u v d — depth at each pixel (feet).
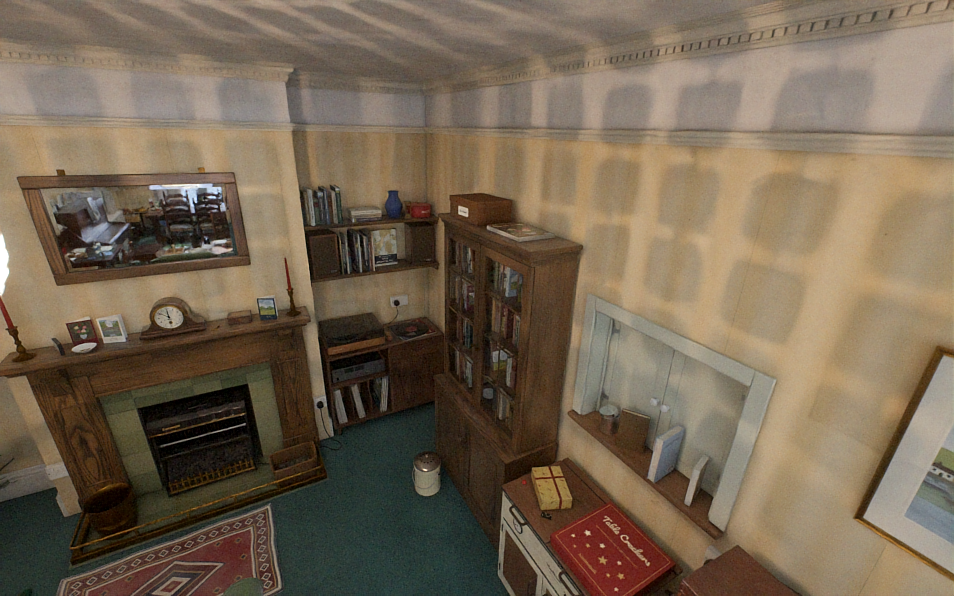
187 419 8.832
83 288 7.540
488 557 8.056
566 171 6.434
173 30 5.166
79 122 6.760
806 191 3.764
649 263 5.369
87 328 7.549
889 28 3.116
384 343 10.873
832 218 3.630
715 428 5.298
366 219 10.114
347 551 8.099
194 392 9.016
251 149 8.065
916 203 3.165
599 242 6.071
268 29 4.976
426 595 7.371
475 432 8.071
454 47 5.758
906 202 3.212
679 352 5.186
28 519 8.574
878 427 3.584
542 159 6.884
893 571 3.655
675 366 5.659
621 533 5.651
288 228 8.859
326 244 9.804
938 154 3.008
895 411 3.469
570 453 7.515
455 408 8.775
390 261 11.066
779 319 4.131
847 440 3.796
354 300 11.363
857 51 3.317
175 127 7.385
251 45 6.005
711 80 4.331
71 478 8.288
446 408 9.269
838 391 3.796
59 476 8.259
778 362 4.203
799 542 4.306
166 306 7.775
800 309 3.957
